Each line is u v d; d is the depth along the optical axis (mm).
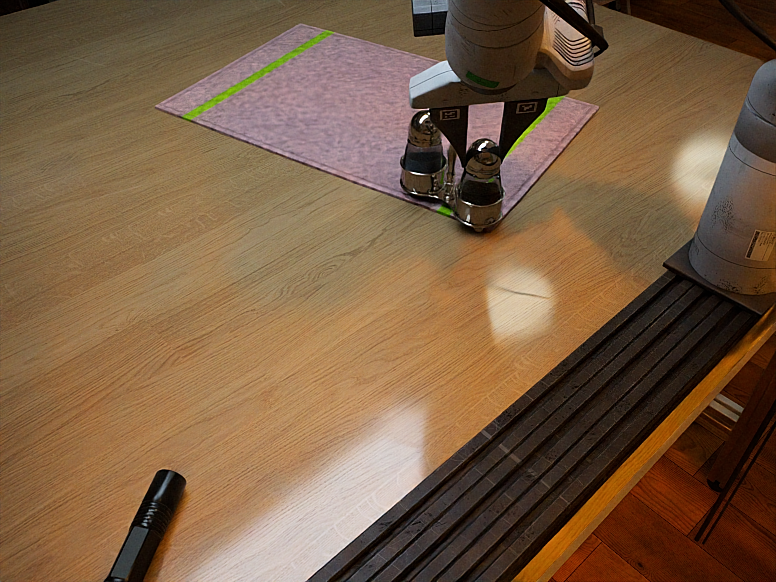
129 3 1299
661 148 945
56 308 721
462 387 648
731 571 1452
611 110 1019
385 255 783
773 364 1322
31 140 954
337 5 1296
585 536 566
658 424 611
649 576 1444
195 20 1245
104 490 570
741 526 1525
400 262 775
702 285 699
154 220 827
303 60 1123
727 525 1526
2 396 639
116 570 497
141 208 844
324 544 537
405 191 864
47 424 616
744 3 3638
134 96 1044
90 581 516
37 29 1215
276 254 784
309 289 743
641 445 603
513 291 742
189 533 543
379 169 899
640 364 629
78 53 1148
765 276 670
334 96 1038
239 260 776
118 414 624
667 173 902
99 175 894
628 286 748
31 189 872
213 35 1200
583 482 542
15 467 585
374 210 843
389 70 1099
